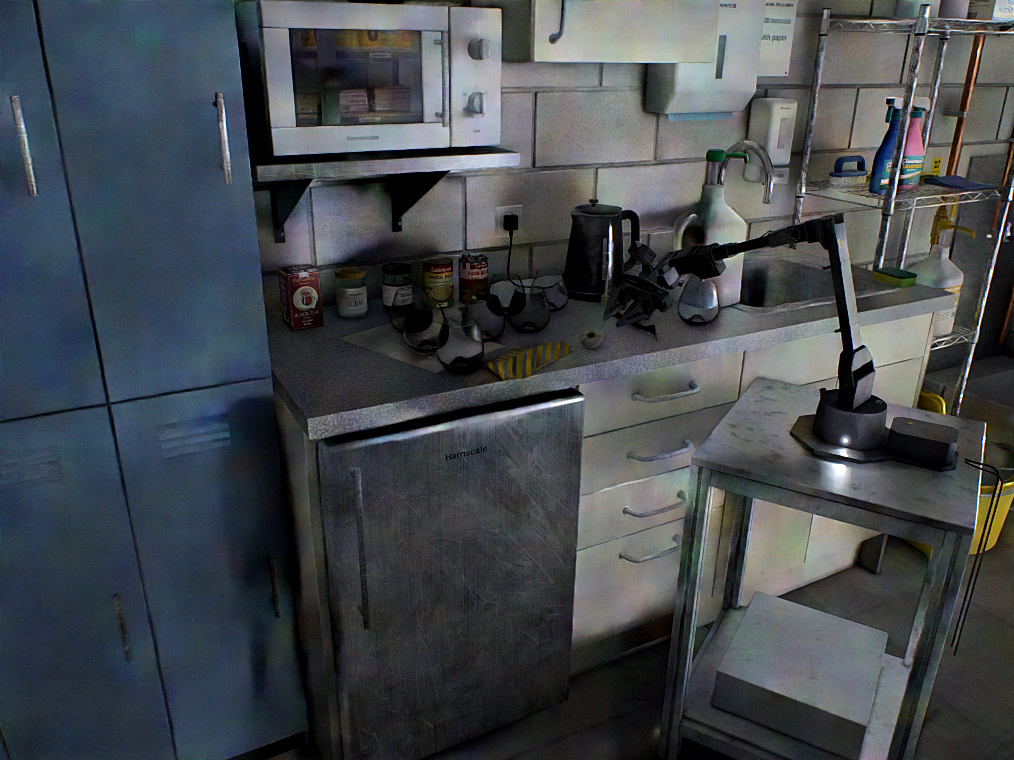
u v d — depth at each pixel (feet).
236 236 4.545
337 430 4.632
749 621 6.279
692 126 7.656
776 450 5.149
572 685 6.759
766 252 8.362
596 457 5.841
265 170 4.697
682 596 5.430
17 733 4.923
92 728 5.151
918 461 4.966
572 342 5.747
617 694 6.670
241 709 5.642
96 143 4.066
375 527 4.982
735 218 6.328
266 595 5.426
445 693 5.746
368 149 4.987
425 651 5.521
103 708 5.140
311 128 4.784
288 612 5.554
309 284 5.853
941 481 4.797
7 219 3.995
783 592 7.926
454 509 5.224
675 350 5.671
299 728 5.941
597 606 6.392
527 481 5.436
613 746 6.169
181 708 5.411
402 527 5.078
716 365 6.105
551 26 5.583
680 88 6.930
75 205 4.115
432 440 4.963
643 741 6.216
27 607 4.693
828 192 8.818
